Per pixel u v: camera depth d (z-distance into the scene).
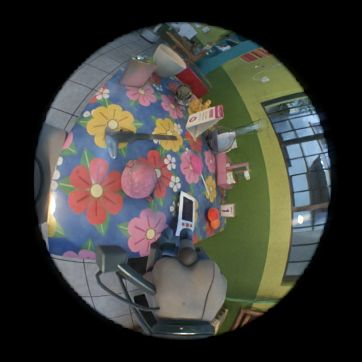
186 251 0.092
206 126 0.372
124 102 0.200
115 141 0.181
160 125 0.289
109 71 0.648
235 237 0.595
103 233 0.144
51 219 0.070
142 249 0.198
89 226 0.127
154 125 0.271
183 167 0.344
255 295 0.317
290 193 0.418
